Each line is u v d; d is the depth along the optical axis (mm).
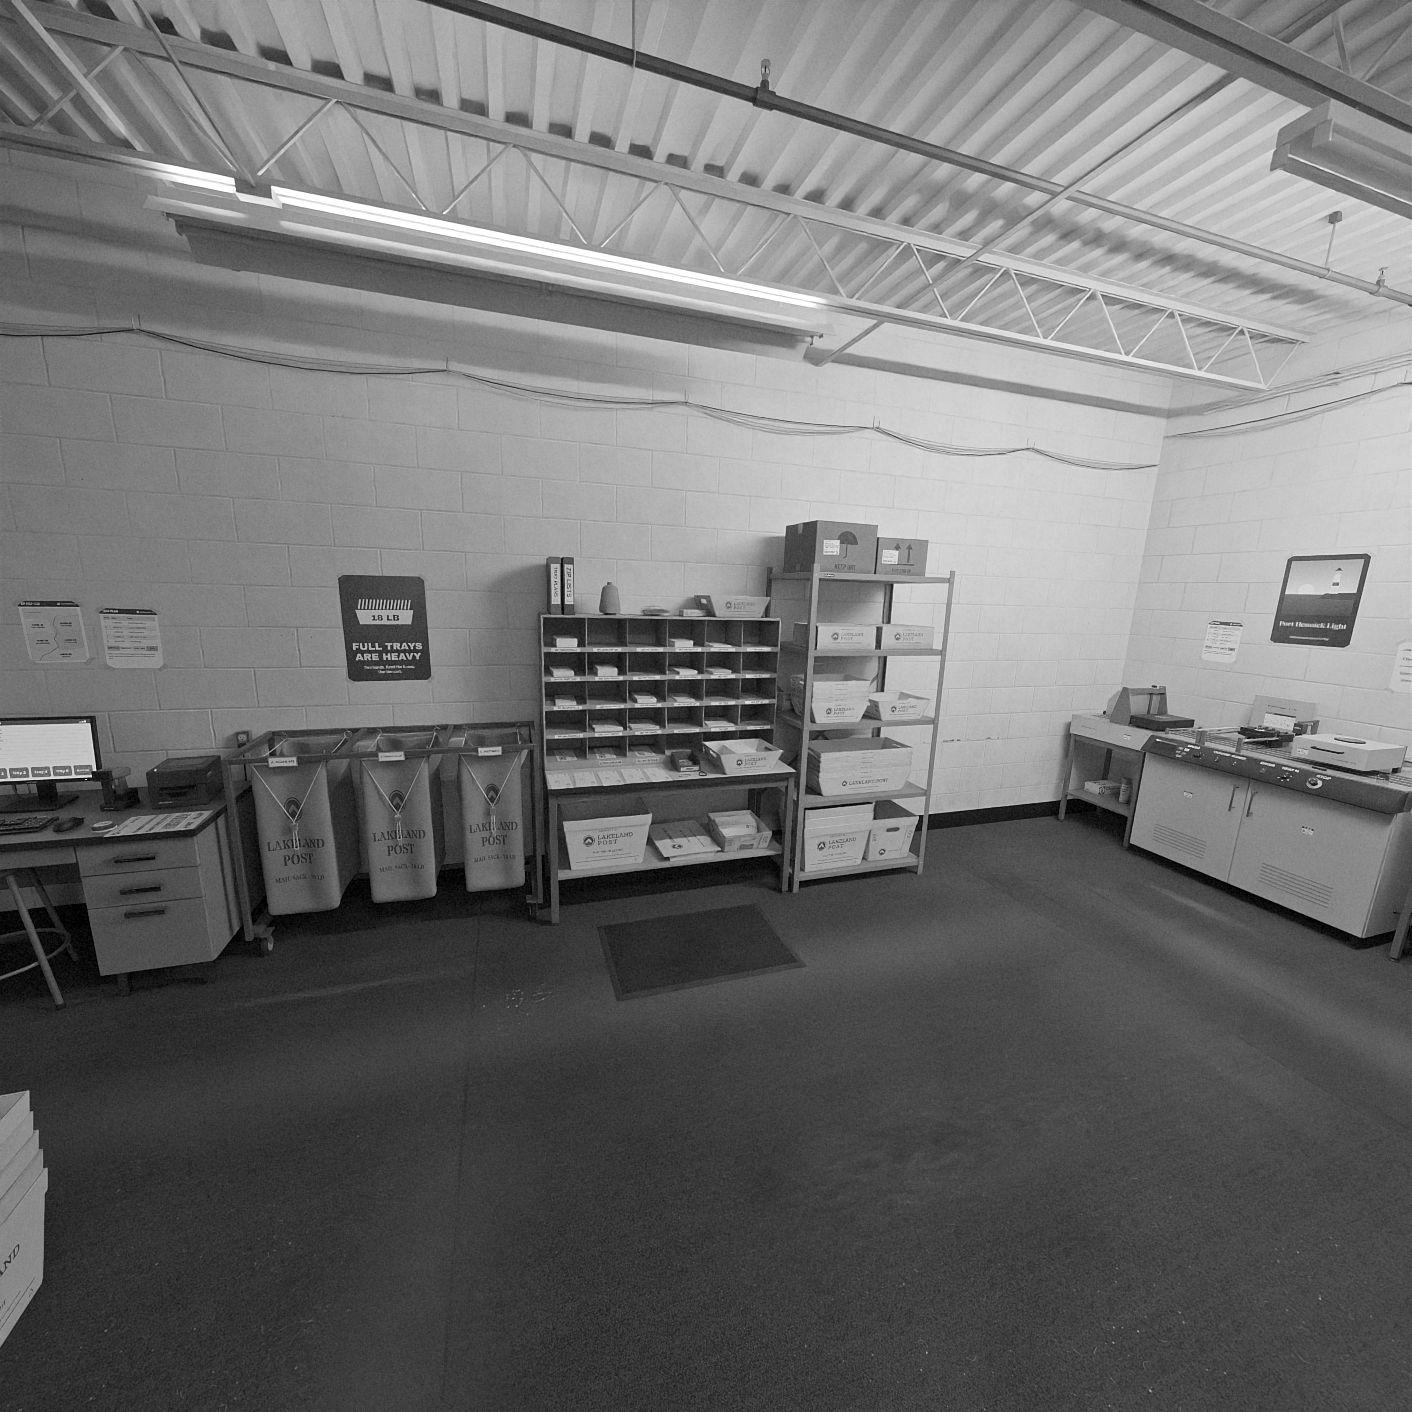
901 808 3930
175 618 2860
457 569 3198
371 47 1941
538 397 3154
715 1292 1514
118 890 2390
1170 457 4484
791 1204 1738
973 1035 2434
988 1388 1345
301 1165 1810
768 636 3651
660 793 3168
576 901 3381
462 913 3222
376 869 2860
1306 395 3716
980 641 4377
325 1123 1952
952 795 4588
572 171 2435
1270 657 3940
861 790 3648
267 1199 1708
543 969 2771
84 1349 1366
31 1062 2159
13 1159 1384
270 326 2751
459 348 2999
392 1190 1744
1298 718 3745
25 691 2740
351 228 2103
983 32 1785
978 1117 2049
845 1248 1625
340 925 3076
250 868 2934
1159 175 2411
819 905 3417
